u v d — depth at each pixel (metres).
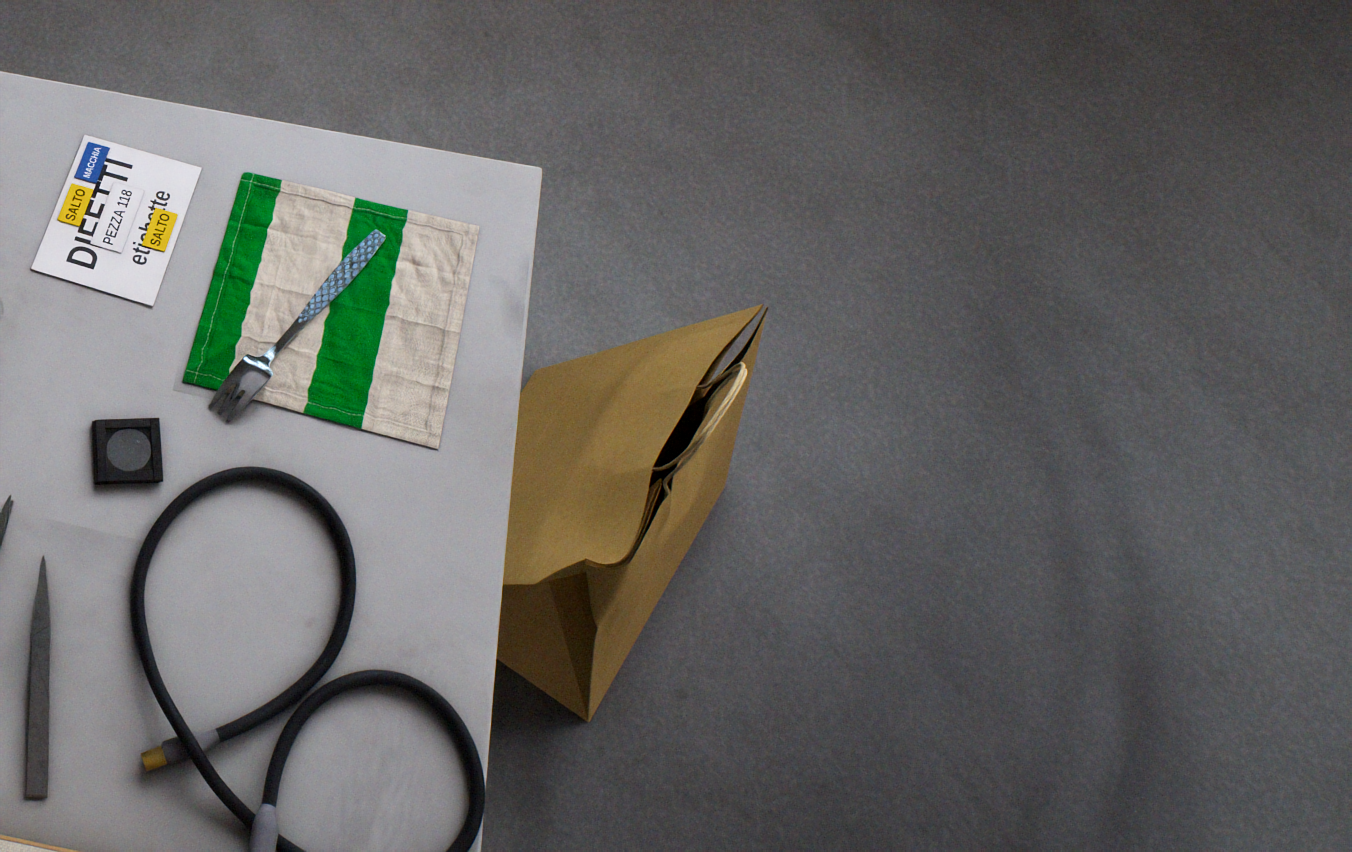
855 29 1.927
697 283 1.770
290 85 1.933
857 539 1.618
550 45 1.941
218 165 0.895
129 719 0.744
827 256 1.778
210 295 0.853
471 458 0.800
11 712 0.749
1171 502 1.624
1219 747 1.510
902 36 1.919
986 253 1.770
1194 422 1.664
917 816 1.489
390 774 0.726
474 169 0.885
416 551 0.777
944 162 1.830
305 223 0.871
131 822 0.722
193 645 0.760
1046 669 1.549
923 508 1.631
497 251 0.858
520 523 1.441
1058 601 1.580
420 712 0.739
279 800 0.723
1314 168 1.802
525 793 1.512
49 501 0.800
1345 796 1.487
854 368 1.710
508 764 1.525
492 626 0.757
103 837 0.719
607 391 1.476
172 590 0.774
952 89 1.878
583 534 1.326
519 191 0.876
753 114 1.876
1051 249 1.769
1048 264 1.760
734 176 1.835
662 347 1.448
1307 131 1.825
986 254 1.770
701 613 1.588
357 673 0.742
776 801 1.500
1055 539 1.610
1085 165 1.818
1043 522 1.619
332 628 0.761
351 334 0.836
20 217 0.885
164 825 0.720
